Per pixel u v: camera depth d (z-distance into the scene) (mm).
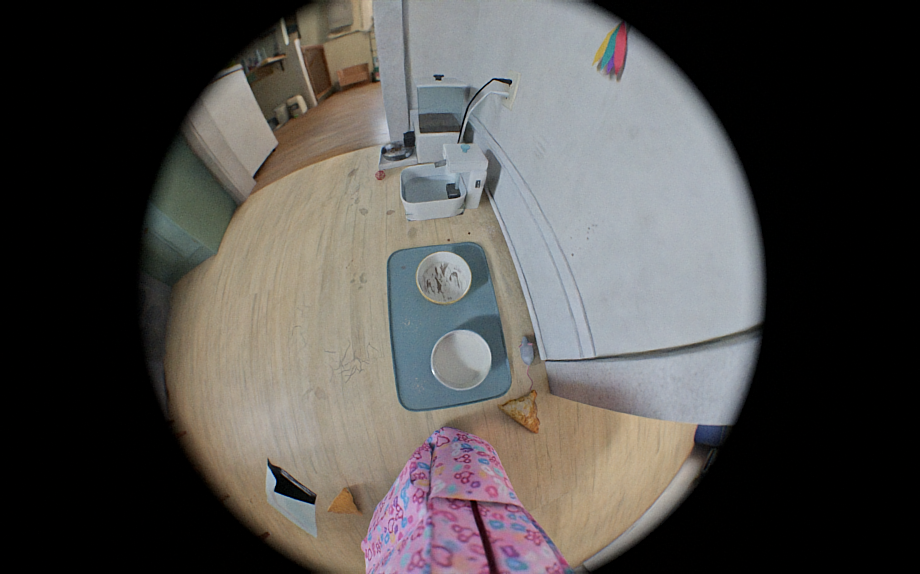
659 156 84
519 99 279
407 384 368
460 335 409
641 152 105
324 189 573
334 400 338
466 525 92
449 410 356
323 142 742
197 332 297
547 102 212
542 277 383
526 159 354
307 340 382
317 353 374
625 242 176
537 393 375
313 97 1117
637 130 94
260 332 367
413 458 239
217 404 226
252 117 400
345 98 1214
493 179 525
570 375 300
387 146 623
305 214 525
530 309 435
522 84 242
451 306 437
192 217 242
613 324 213
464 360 389
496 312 438
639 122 85
